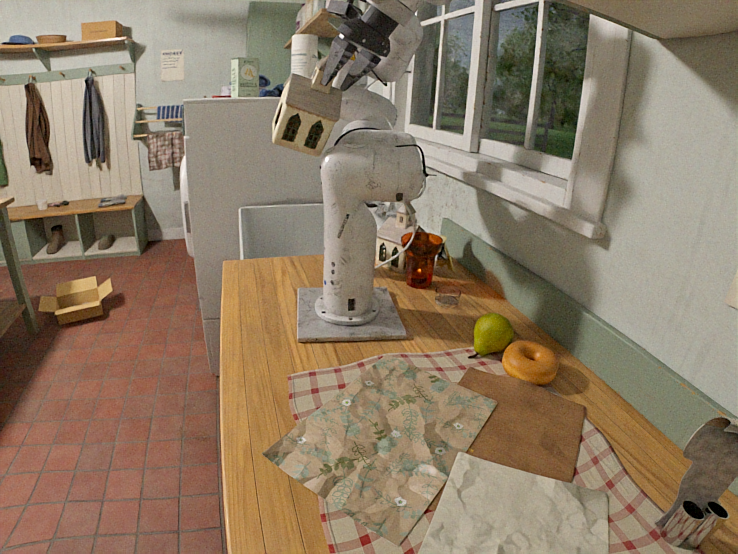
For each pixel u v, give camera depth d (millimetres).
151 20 2862
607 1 360
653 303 534
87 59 2812
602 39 548
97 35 2567
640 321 559
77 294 2402
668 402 483
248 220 1600
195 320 2404
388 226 1001
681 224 478
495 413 546
